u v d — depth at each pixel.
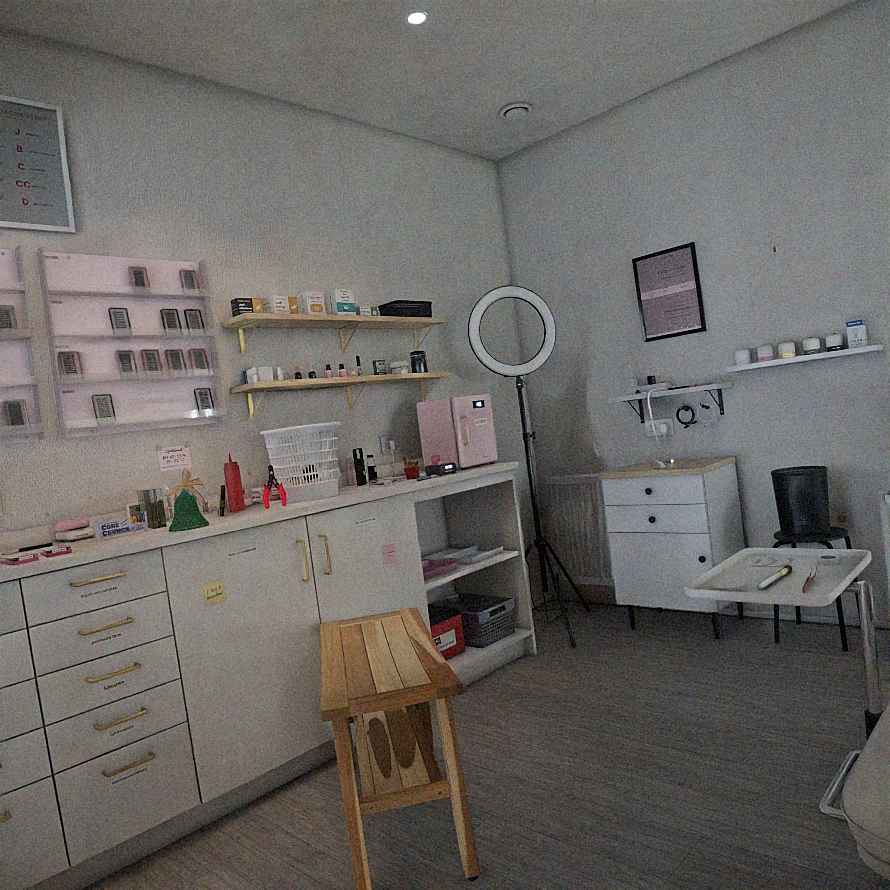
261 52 2.554
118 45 2.370
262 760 2.119
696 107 3.182
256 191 2.832
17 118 2.182
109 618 1.830
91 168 2.354
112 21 2.231
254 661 2.129
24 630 1.680
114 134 2.419
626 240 3.507
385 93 3.012
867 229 2.760
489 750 2.298
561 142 3.702
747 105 3.024
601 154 3.547
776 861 1.548
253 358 2.765
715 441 3.304
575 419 3.838
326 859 1.798
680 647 3.000
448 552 3.337
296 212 2.970
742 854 1.592
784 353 3.004
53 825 1.683
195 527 2.068
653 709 2.435
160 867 1.842
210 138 2.696
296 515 2.270
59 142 2.269
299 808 2.076
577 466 3.863
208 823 2.045
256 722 2.116
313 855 1.823
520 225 3.948
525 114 3.360
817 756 1.965
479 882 1.629
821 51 2.793
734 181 3.104
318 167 3.074
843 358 2.878
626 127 3.435
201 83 2.683
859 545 2.911
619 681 2.726
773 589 1.150
